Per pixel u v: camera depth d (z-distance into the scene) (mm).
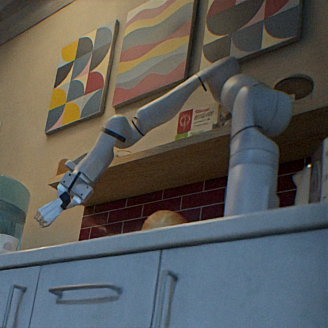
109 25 2252
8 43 2904
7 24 2893
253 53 1666
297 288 821
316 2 1584
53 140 2319
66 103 2297
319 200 930
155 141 1877
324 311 782
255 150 1049
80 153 2157
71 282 1184
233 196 1045
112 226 1885
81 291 1153
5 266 1362
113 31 2218
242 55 1691
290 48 1598
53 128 2307
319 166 953
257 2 1715
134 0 2220
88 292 1137
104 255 1139
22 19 2816
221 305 904
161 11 2039
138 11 2141
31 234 2220
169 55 1931
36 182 2311
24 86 2639
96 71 2215
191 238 973
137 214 1818
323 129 1313
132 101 2021
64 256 1206
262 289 861
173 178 1686
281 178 1475
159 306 942
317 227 829
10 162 2511
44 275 1258
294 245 845
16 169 2456
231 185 1060
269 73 1624
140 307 1025
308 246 829
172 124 1845
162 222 1157
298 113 1273
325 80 1483
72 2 2565
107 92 2156
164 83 1904
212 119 1559
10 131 2599
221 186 1609
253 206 1016
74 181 1556
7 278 1357
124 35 2157
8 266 1357
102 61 2207
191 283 960
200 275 952
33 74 2614
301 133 1344
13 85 2720
